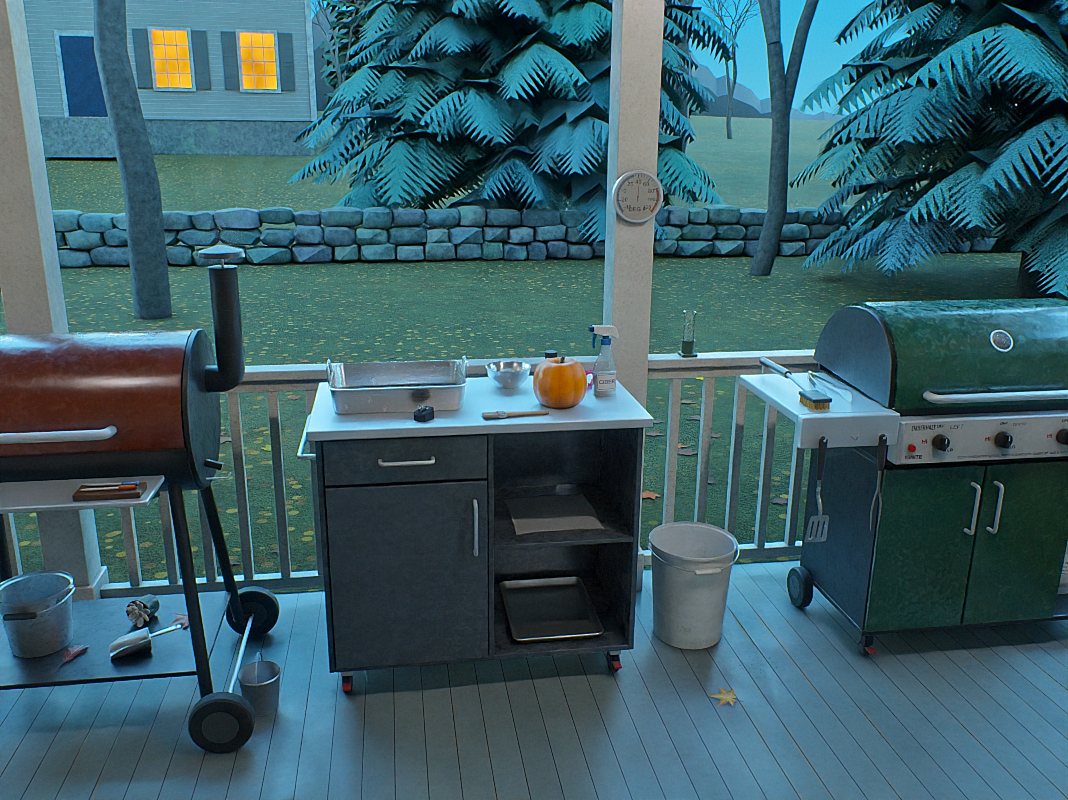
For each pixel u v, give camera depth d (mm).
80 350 2420
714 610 3068
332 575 2651
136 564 3237
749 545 3625
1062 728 2700
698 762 2541
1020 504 2922
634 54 2955
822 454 2673
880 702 2818
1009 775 2498
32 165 2799
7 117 2731
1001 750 2600
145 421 2378
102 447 2380
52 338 2463
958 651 3103
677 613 3068
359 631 2714
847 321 2972
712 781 2466
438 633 2756
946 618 3004
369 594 2685
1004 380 2771
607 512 2972
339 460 2556
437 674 2948
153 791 2413
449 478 2621
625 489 2859
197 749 2579
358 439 2555
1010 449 2803
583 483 3222
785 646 3125
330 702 2798
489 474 2656
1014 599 3024
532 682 2908
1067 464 2906
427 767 2512
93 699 2804
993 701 2827
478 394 2880
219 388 2633
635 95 2992
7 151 2757
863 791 2432
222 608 2924
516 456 3154
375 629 2720
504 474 3166
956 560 2945
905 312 2807
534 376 2735
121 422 2369
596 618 3008
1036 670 2995
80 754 2555
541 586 3259
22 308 2889
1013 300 2968
